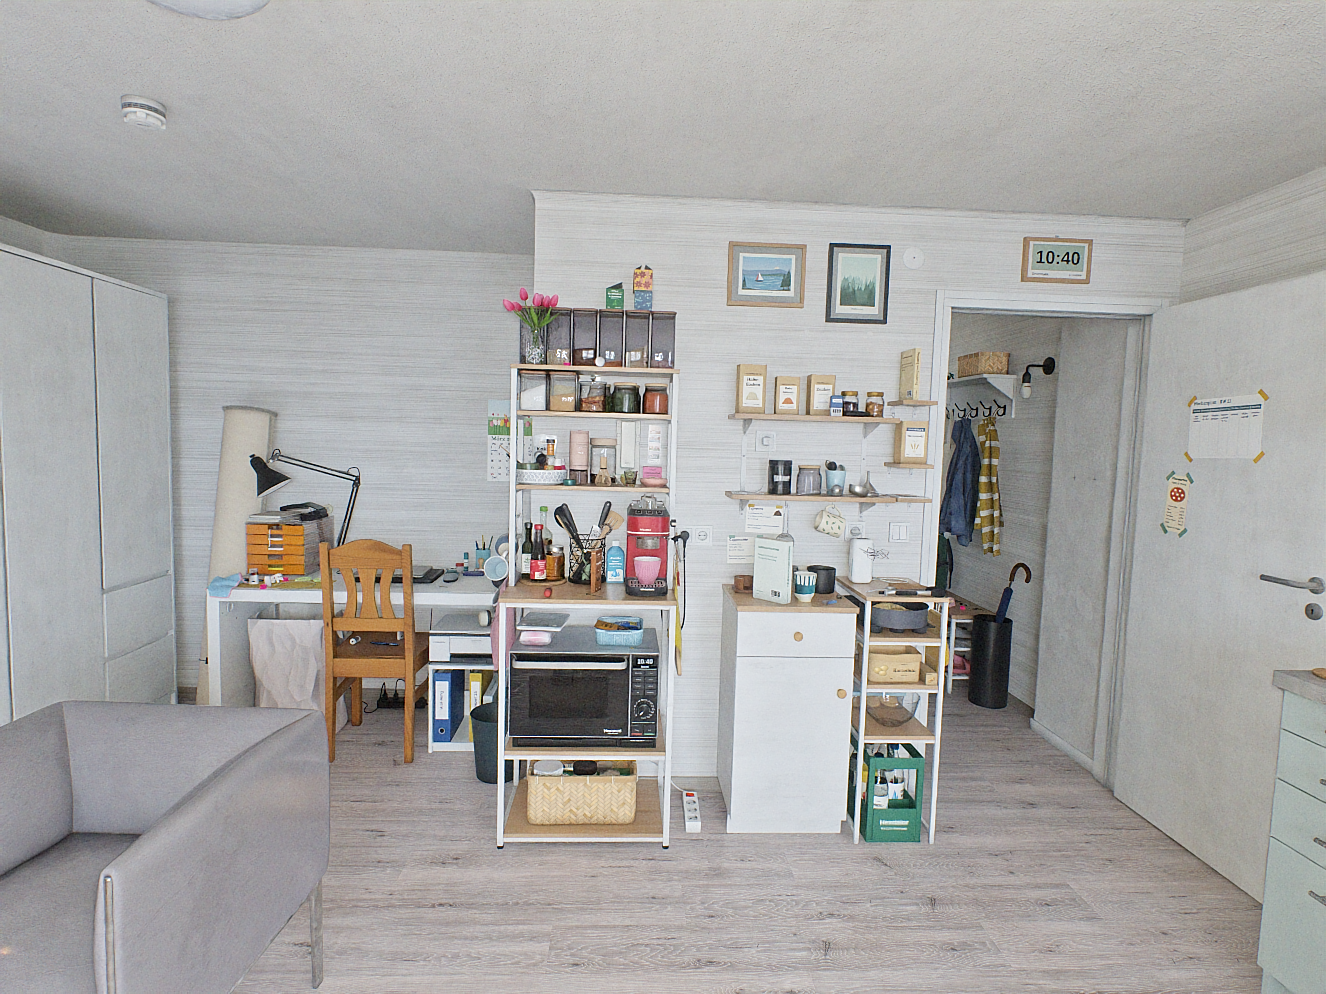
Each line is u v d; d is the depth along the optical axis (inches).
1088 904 88.81
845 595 112.23
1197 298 108.79
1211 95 72.29
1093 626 126.01
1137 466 114.47
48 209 122.65
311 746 68.03
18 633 103.59
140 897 46.46
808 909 86.36
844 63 68.16
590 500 110.38
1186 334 103.54
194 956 51.77
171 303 141.60
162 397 134.71
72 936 51.70
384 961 75.97
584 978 74.39
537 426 109.08
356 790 111.74
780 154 90.25
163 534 135.98
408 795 110.66
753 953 78.70
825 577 105.94
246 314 142.46
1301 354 85.90
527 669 95.43
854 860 96.77
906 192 102.59
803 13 60.39
